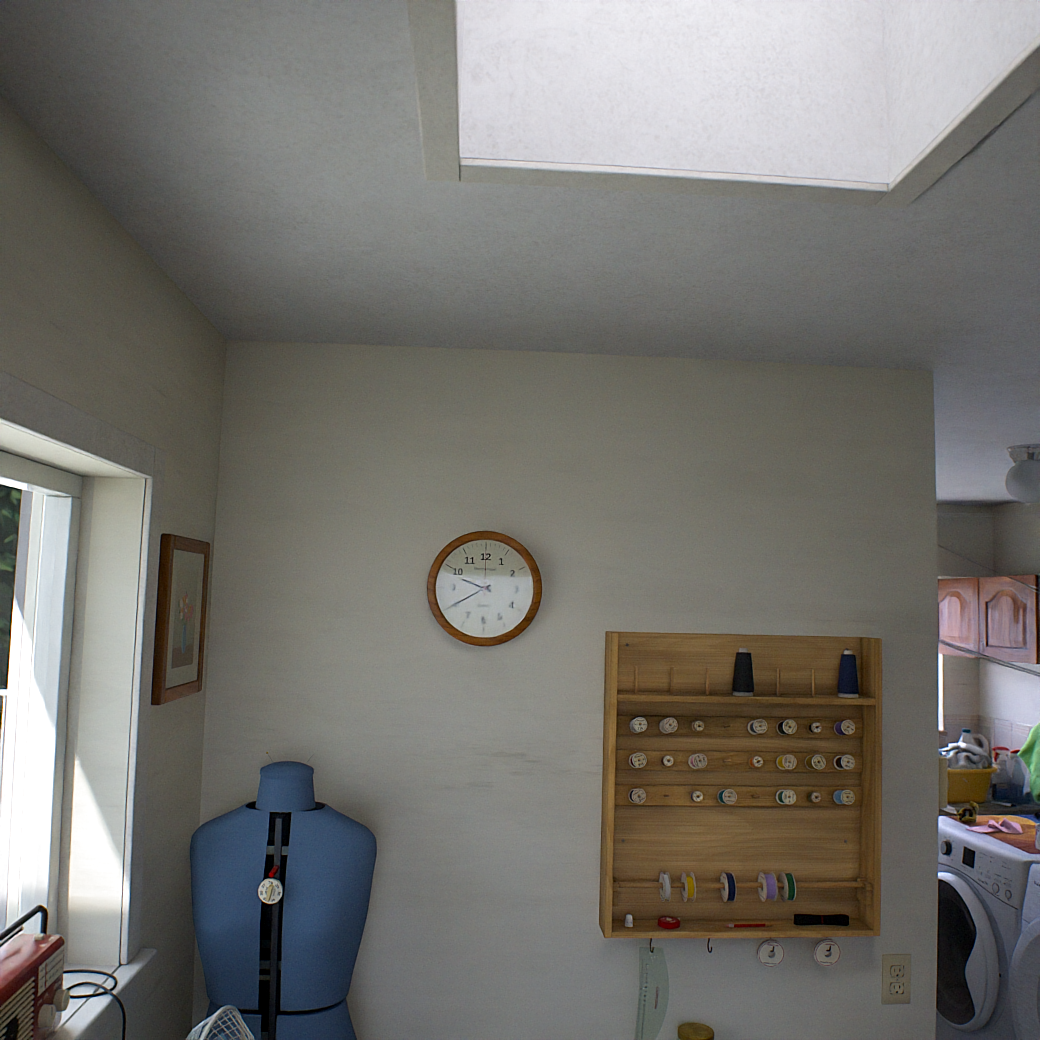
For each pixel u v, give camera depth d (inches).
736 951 77.38
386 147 45.02
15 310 42.69
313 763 77.10
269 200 51.44
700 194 48.23
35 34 35.73
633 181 47.01
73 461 53.87
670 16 47.33
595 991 76.45
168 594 64.31
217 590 78.08
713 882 75.90
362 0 33.60
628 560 80.18
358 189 49.83
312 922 62.11
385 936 76.01
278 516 78.96
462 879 76.80
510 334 76.57
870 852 76.35
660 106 46.79
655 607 79.91
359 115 42.00
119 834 58.82
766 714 79.23
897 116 46.14
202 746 76.51
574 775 78.14
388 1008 75.44
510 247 57.62
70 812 58.78
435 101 39.82
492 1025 75.74
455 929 76.37
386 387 80.55
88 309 51.00
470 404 80.79
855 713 79.64
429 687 78.23
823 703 76.50
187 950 73.04
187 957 73.06
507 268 61.32
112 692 59.68
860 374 82.97
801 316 69.32
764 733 78.59
